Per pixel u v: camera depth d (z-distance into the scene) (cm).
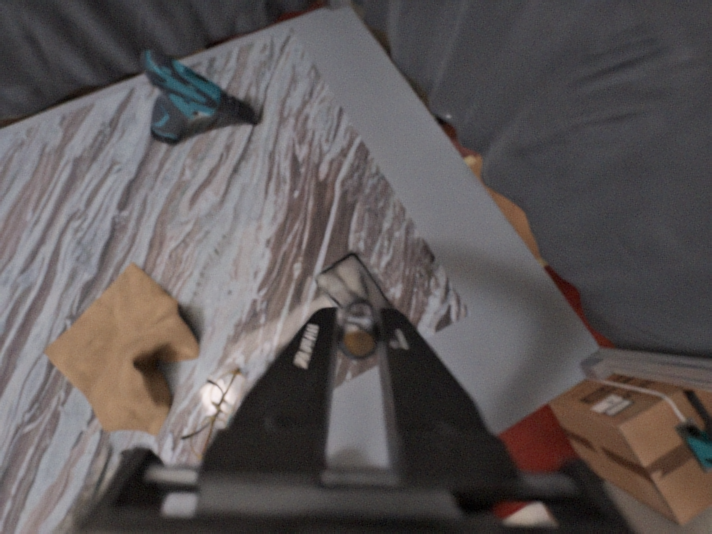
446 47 44.7
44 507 36.4
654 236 28.9
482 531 5.8
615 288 37.5
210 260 46.0
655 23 21.9
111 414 36.4
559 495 7.5
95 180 50.6
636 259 32.2
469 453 6.8
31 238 47.5
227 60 58.5
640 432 71.0
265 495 6.4
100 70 54.6
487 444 7.0
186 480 7.0
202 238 47.1
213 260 46.0
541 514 94.6
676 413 72.1
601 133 30.6
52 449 38.4
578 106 30.2
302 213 48.2
